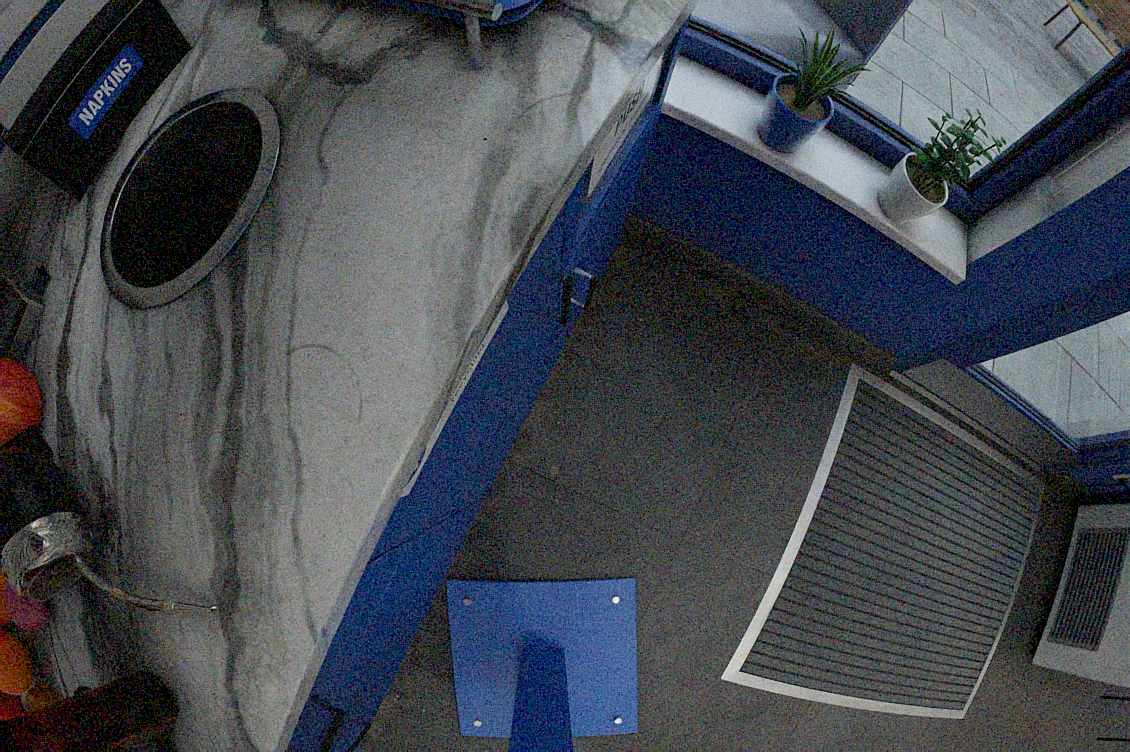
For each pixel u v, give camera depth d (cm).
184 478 19.9
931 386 117.1
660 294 122.2
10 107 13.8
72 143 20.3
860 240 83.4
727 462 112.1
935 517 111.3
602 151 45.6
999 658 98.7
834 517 109.7
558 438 110.4
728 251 111.8
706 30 71.4
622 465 110.0
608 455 110.3
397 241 24.8
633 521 106.6
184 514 19.3
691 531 106.9
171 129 26.0
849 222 80.8
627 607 99.7
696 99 73.2
